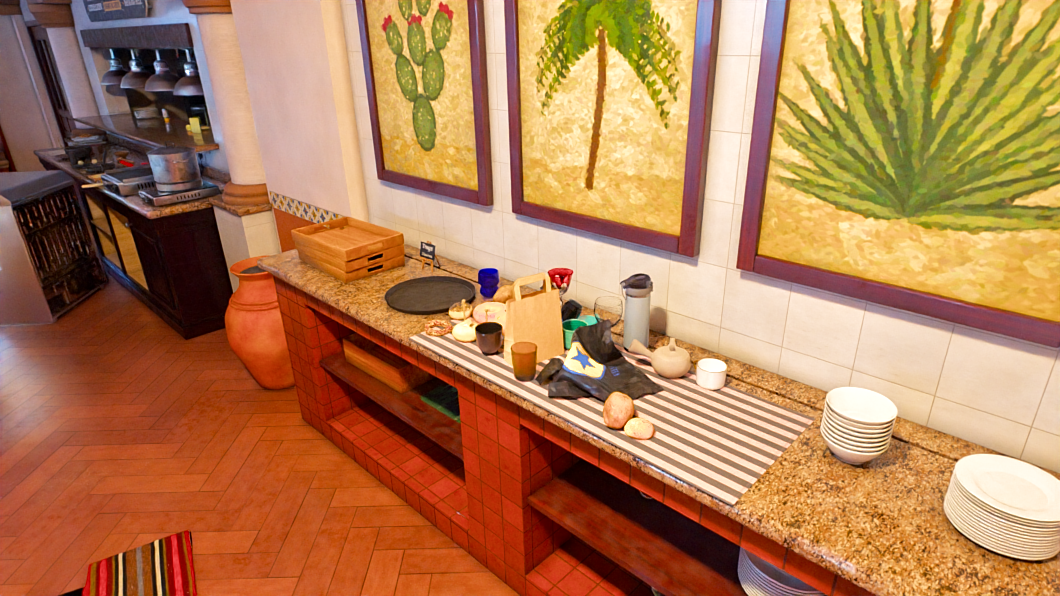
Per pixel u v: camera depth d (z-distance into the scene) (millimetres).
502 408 1974
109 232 5046
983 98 1316
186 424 3307
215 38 3558
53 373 3848
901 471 1459
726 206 1831
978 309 1424
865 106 1476
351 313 2412
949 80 1347
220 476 2909
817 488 1413
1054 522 1162
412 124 2747
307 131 3279
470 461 2217
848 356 1712
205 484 2860
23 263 4313
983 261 1405
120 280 5179
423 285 2588
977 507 1222
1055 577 1174
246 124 3759
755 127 1658
